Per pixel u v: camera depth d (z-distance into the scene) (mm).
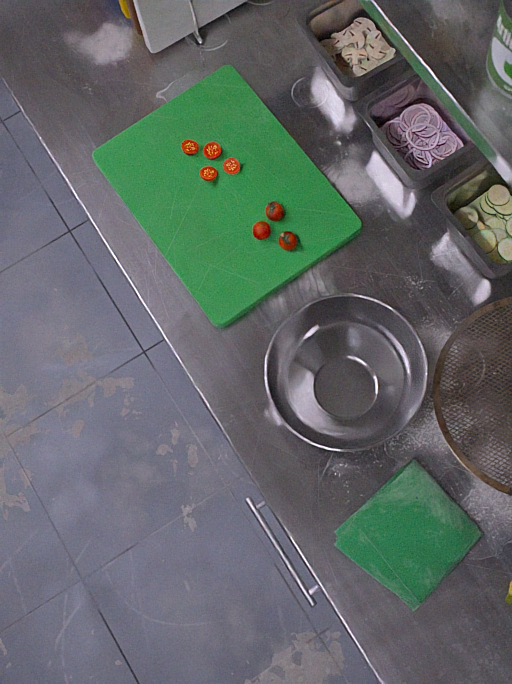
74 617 2343
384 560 1456
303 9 1688
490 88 1129
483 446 1518
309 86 1753
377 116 1666
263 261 1628
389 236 1646
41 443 2490
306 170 1678
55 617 2346
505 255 1580
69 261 2652
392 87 1626
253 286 1615
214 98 1738
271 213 1627
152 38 1739
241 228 1651
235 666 2279
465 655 1421
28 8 1854
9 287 2640
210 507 2405
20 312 2613
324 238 1634
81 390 2530
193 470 2439
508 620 1432
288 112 1739
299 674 2263
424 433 1532
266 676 2267
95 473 2454
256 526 2382
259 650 2287
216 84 1747
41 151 2771
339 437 1508
